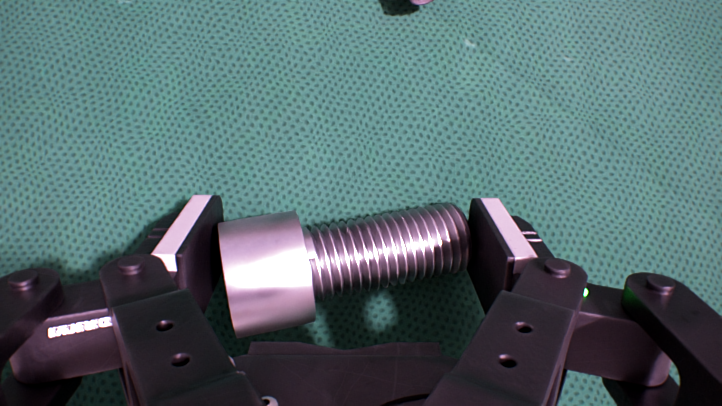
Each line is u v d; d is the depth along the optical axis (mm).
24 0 173
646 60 179
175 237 120
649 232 165
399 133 169
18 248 155
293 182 163
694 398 83
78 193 159
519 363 73
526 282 103
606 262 162
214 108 168
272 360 82
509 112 172
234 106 168
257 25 175
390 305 156
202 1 176
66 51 170
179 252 113
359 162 166
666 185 169
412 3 169
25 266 153
